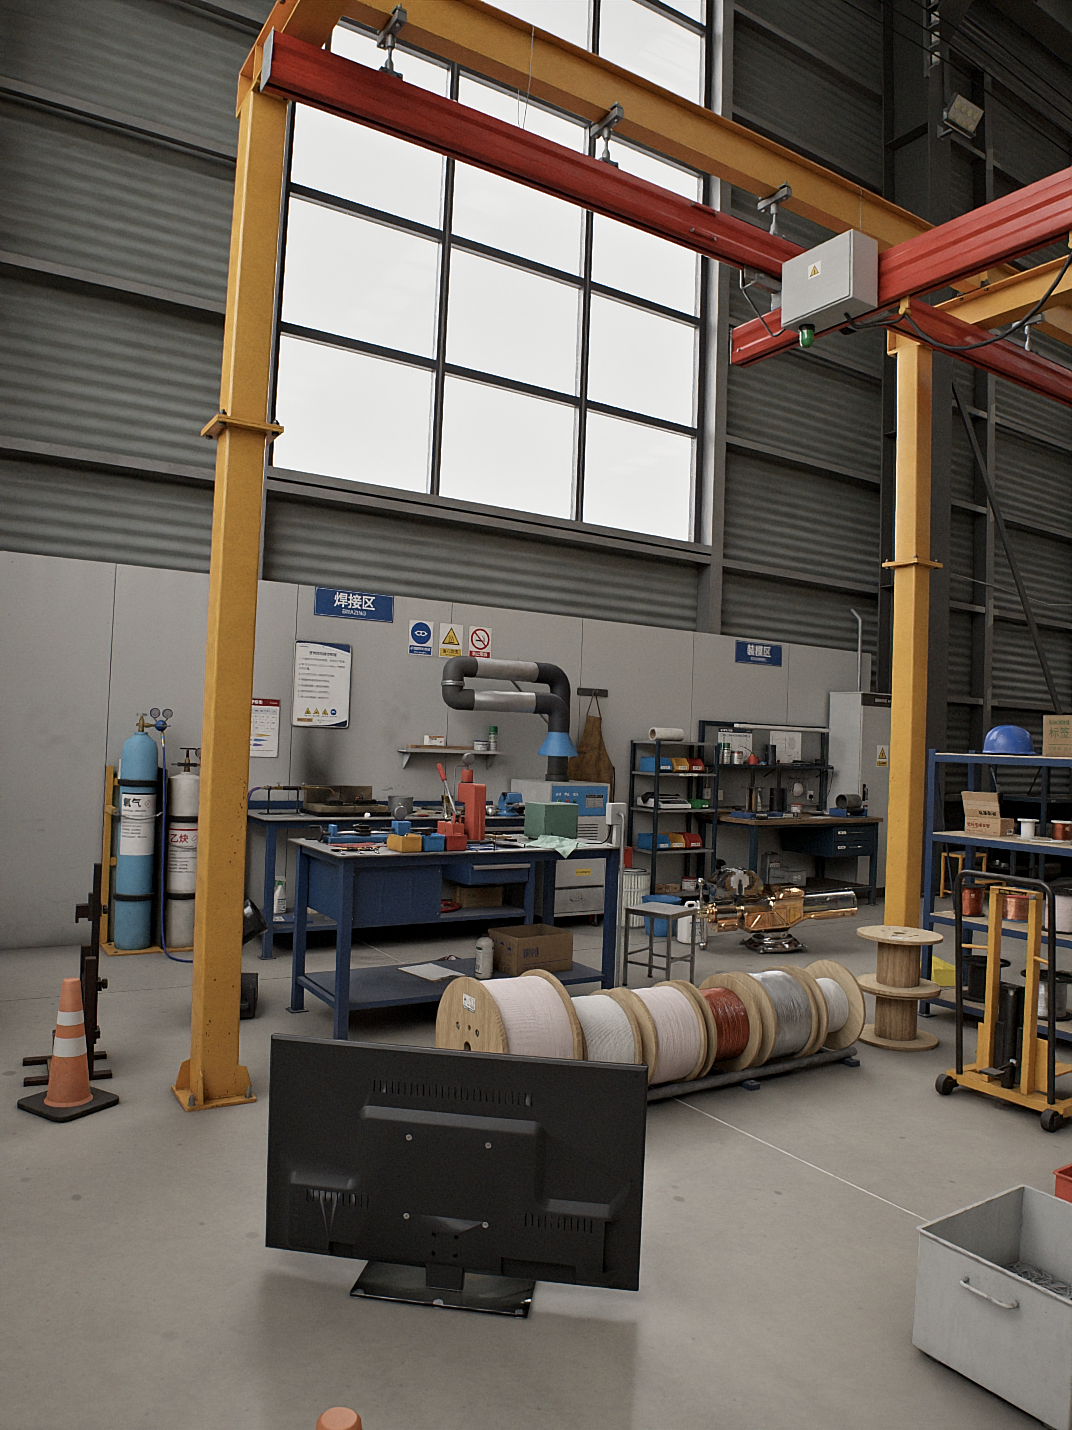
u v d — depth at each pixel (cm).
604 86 406.2
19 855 582.9
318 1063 246.2
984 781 1105.3
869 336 1029.0
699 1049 376.2
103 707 609.2
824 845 867.0
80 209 620.0
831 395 999.6
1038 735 1201.4
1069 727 460.4
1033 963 369.8
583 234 831.5
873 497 1033.7
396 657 716.3
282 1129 247.0
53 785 593.5
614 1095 235.8
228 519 360.5
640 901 740.4
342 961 431.7
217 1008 357.8
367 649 704.2
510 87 789.9
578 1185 236.2
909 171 1008.7
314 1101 246.0
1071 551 1245.5
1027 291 523.3
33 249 605.4
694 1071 378.4
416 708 724.8
